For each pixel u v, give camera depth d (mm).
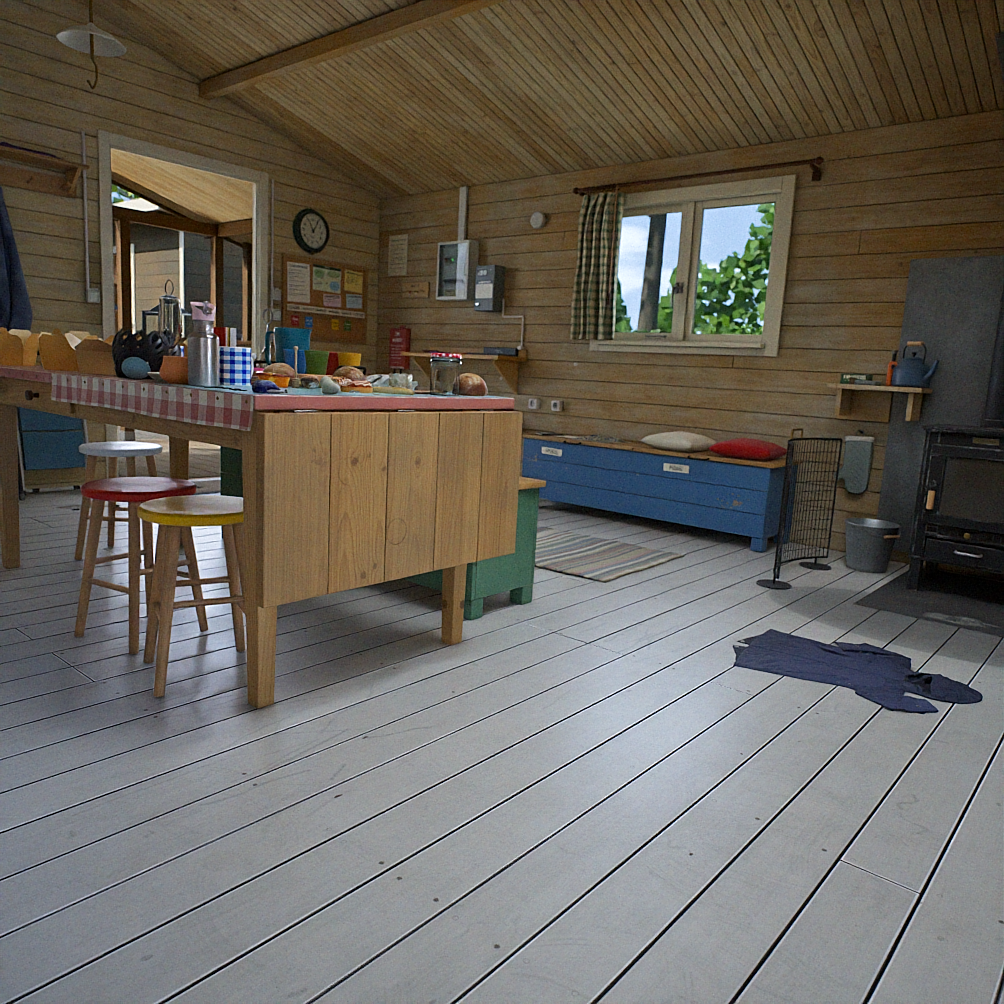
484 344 5508
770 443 4017
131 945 1109
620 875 1324
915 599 3186
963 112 3536
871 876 1360
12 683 1941
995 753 1878
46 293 4393
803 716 2003
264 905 1204
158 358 2176
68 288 4475
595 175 4812
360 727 1810
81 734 1705
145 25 4393
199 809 1449
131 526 2148
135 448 3062
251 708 1876
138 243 9435
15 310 4061
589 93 4055
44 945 1100
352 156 5436
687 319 4536
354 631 2452
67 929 1132
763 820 1515
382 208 6058
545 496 4772
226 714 1838
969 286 3563
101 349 2351
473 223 5477
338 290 5870
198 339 1841
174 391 1850
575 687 2108
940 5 2970
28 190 4255
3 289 4023
